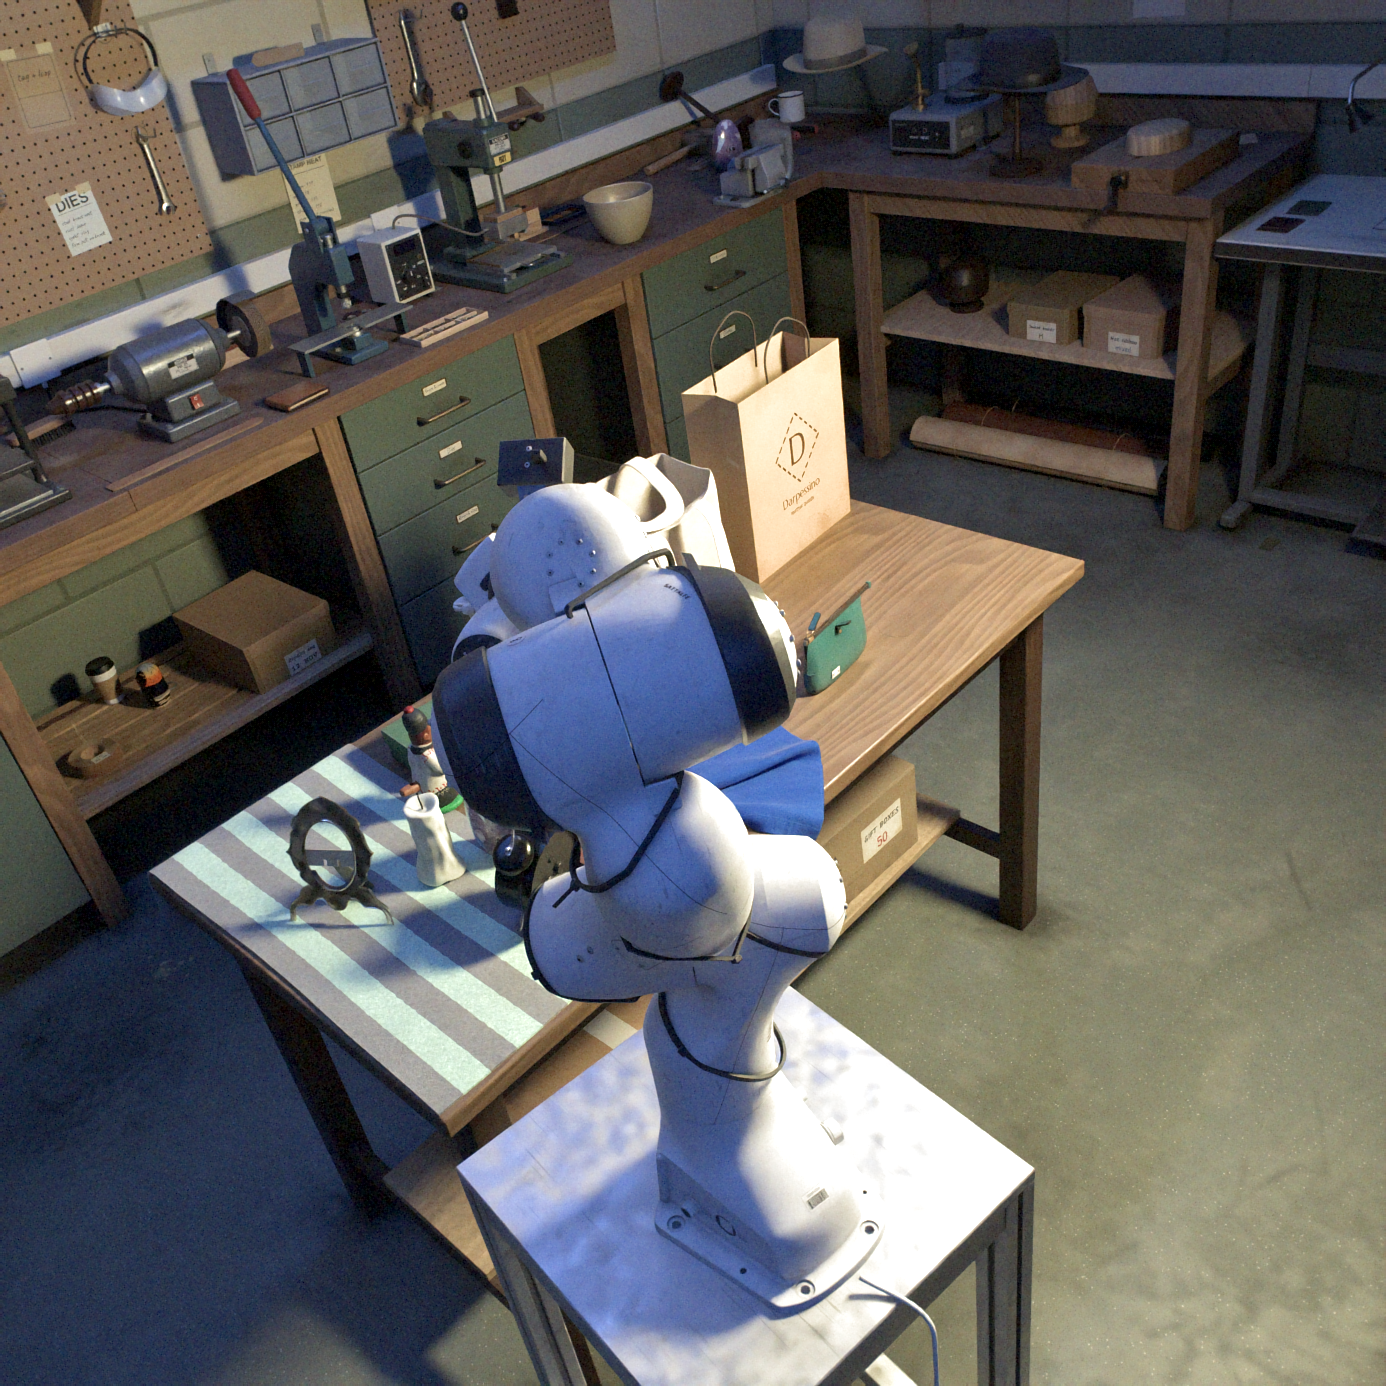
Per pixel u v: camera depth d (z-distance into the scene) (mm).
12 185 2738
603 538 782
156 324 3039
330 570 3277
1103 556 3463
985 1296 1302
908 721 1778
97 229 2888
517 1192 1249
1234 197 3054
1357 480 3587
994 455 3899
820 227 4499
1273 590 3219
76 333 2915
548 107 3687
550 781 732
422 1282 2034
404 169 3419
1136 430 3871
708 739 741
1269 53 3265
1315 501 3361
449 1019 1443
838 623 1835
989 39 3194
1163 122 3170
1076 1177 2015
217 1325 2026
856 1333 1090
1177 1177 1991
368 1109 2325
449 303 3178
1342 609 3113
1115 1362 1783
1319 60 3197
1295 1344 1767
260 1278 2082
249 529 3343
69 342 2911
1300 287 3343
